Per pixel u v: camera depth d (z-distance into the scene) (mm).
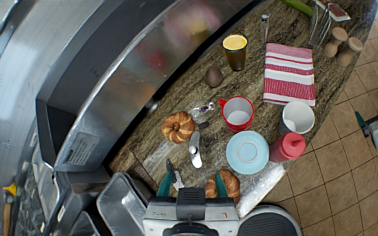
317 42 404
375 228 731
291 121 396
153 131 536
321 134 1082
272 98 416
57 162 306
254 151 339
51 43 351
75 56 426
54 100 462
